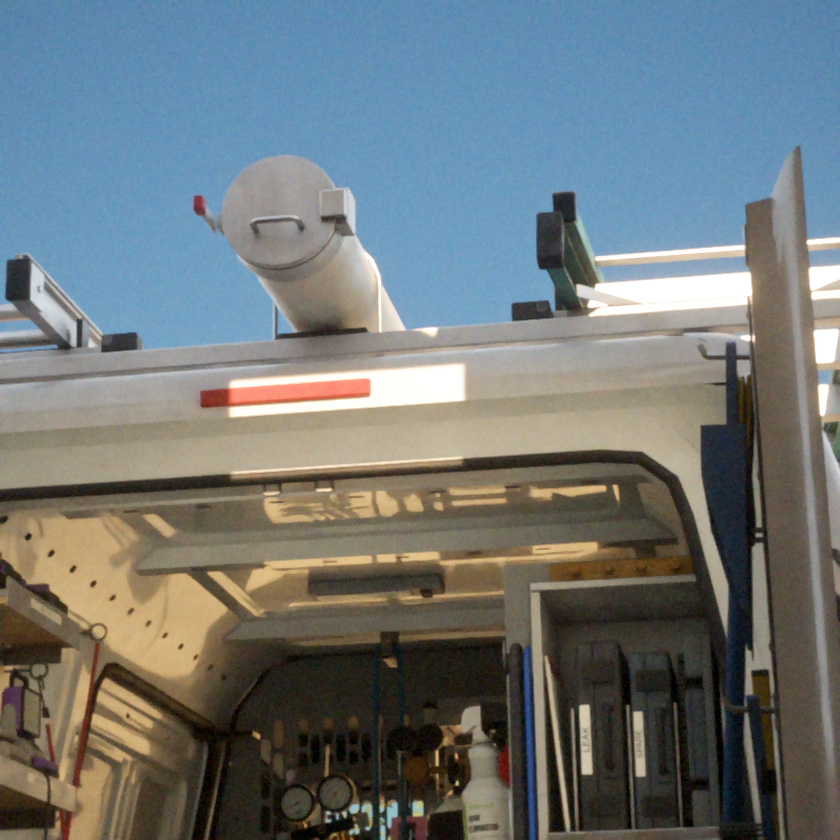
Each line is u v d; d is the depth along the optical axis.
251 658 5.051
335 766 5.047
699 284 3.576
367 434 3.248
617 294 3.593
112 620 4.244
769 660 3.051
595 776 3.203
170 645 4.578
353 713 5.077
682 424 3.172
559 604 3.372
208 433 3.279
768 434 2.260
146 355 3.549
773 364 2.280
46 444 3.319
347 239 3.344
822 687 2.156
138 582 4.242
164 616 4.456
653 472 3.151
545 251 3.294
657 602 3.371
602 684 3.242
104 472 3.312
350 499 3.727
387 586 4.465
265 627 4.802
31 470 3.332
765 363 2.283
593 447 3.189
